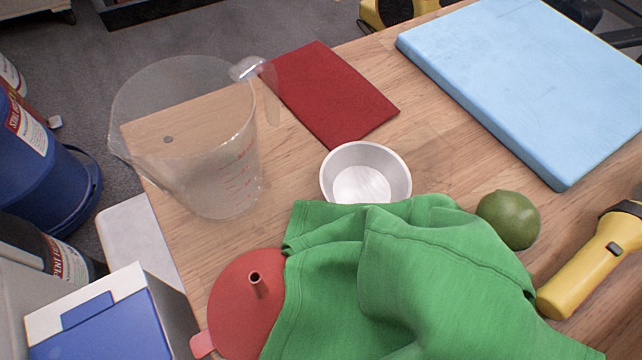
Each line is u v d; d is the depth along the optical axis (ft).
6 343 1.053
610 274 1.246
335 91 1.612
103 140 4.898
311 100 1.575
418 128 1.551
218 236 1.228
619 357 1.094
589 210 1.382
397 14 5.807
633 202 1.234
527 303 0.751
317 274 1.074
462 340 0.708
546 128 1.490
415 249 0.811
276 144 1.455
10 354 1.047
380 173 1.400
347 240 1.134
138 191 4.516
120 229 3.618
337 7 6.918
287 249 1.123
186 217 1.257
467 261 0.790
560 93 1.612
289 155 1.429
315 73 1.669
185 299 1.691
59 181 3.619
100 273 3.401
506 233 1.136
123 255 3.479
